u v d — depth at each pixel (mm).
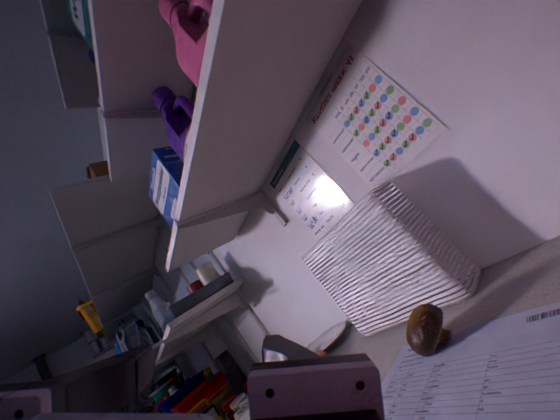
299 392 83
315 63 427
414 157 418
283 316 871
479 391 208
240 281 937
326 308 703
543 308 239
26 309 2576
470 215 393
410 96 392
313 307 741
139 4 520
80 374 121
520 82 310
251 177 606
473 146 362
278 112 469
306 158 569
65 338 3708
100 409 125
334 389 83
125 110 675
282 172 636
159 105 605
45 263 2231
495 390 199
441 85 363
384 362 362
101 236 1173
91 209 1006
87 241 1139
